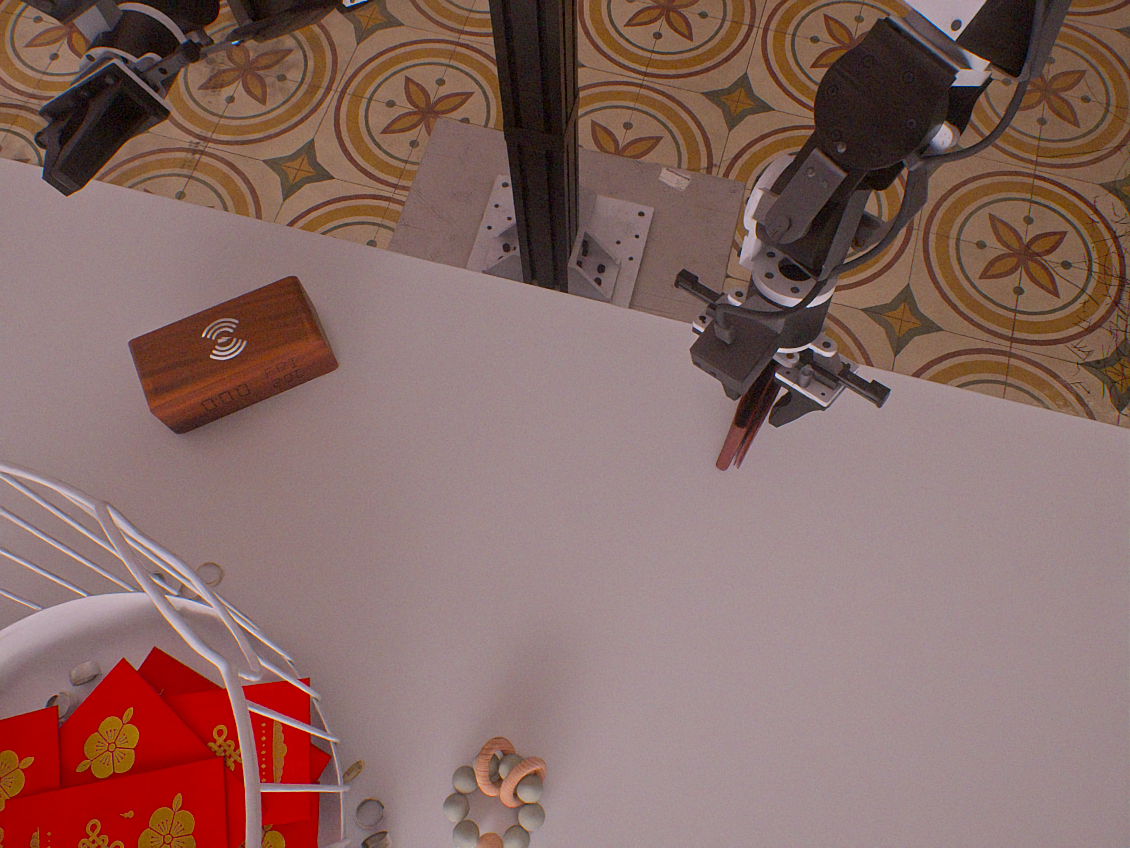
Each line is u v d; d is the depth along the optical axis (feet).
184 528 2.606
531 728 2.412
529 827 2.265
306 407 2.734
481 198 4.229
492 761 2.310
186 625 1.283
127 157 6.178
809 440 2.690
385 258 2.912
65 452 2.688
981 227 5.957
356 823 2.333
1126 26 6.536
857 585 2.540
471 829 2.273
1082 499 2.624
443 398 2.742
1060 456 2.670
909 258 5.878
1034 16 1.563
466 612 2.519
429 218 4.193
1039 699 2.432
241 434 2.705
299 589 2.543
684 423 2.711
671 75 6.400
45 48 6.509
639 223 4.140
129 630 2.460
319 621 2.512
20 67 6.451
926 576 2.548
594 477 2.653
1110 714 2.418
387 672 2.464
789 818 2.332
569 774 2.371
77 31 6.562
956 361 5.623
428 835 2.322
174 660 2.363
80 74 2.133
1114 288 5.796
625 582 2.546
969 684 2.446
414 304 2.854
